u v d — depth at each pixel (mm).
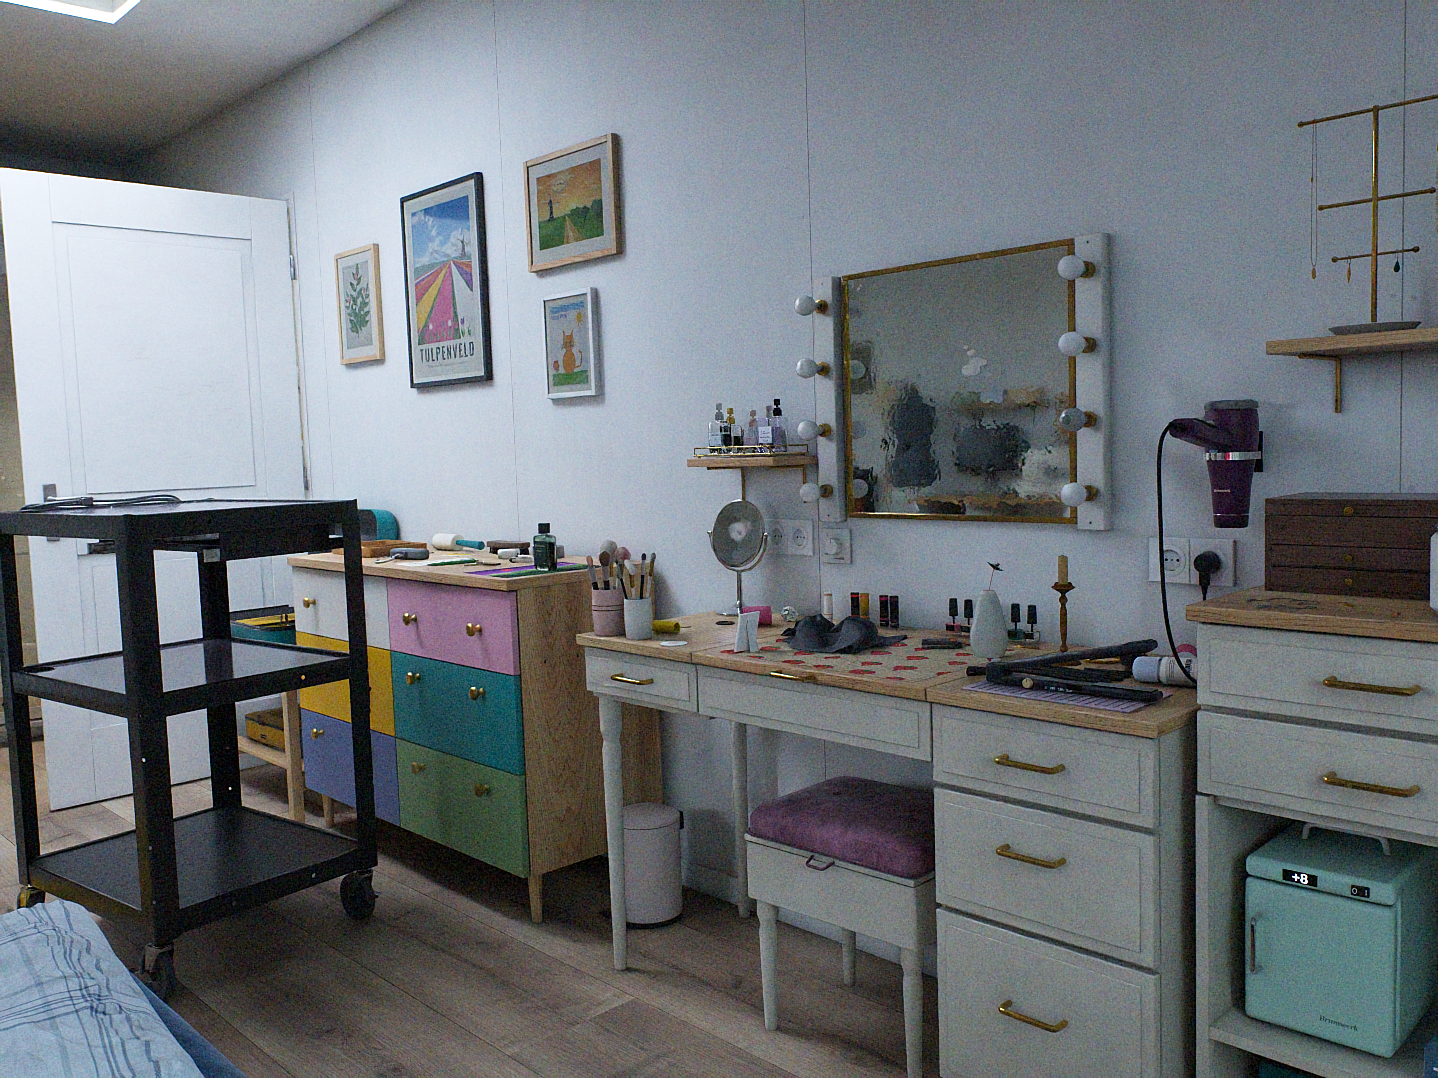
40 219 3913
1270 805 1598
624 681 2442
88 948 1253
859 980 2562
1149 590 2153
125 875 2808
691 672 2345
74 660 3002
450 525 3864
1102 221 2162
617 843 2623
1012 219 2294
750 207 2790
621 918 2640
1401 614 1505
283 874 2763
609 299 3190
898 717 1977
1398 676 1469
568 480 3386
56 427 3966
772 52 2703
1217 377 2034
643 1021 2414
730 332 2871
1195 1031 1780
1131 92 2103
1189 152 2038
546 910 3010
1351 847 1690
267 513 2705
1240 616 1593
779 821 2272
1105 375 2158
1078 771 1743
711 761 3043
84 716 4055
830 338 2607
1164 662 1868
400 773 3272
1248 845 1762
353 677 2894
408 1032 2402
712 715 2311
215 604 3317
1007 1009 1832
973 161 2346
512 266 3500
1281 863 1643
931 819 2194
